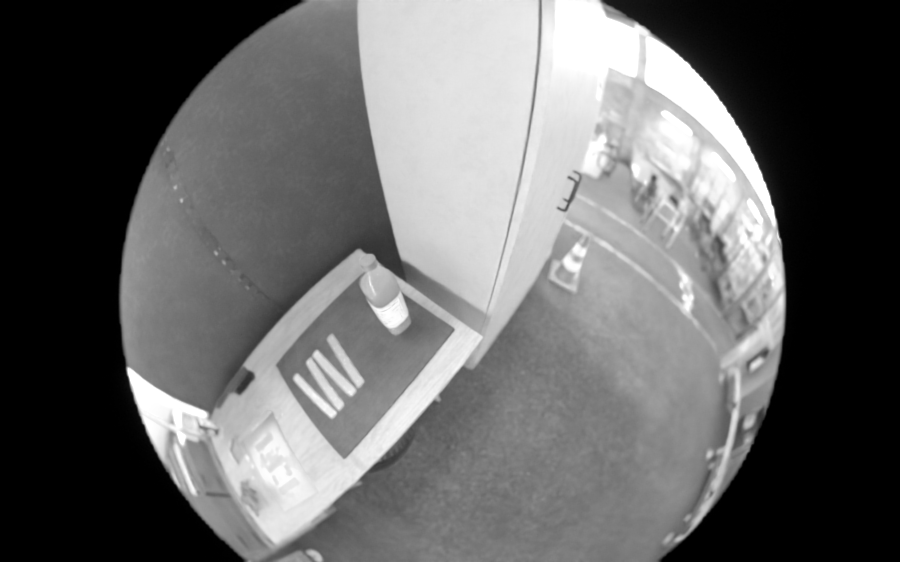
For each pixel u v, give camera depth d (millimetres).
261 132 275
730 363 748
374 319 614
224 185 270
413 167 404
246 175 324
